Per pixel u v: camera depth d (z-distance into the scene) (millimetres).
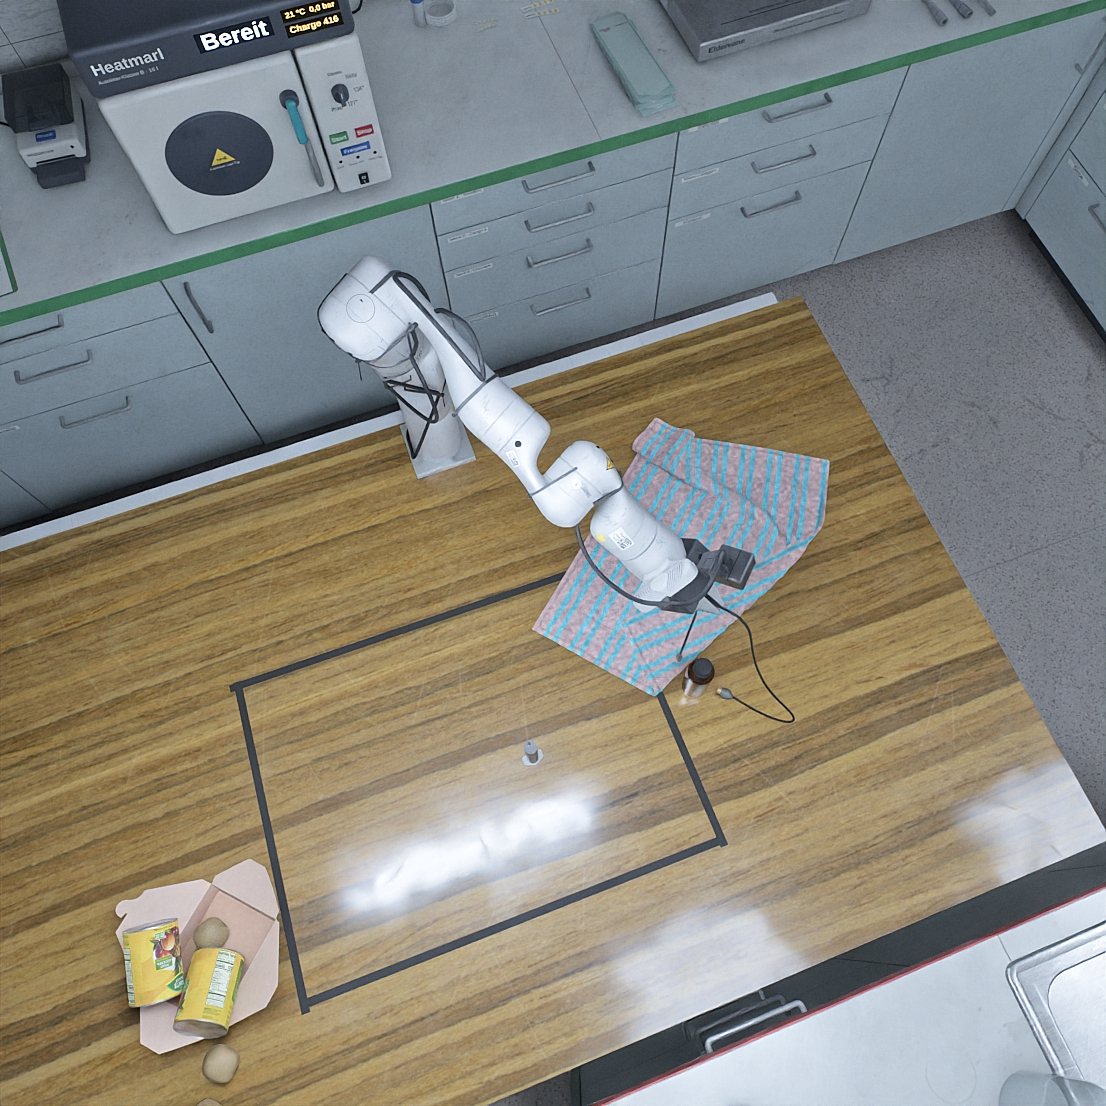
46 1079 1385
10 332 1982
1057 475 2749
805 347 1881
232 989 1374
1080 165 2697
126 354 2163
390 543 1718
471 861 1502
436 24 2204
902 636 1646
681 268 2649
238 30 1596
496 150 2065
